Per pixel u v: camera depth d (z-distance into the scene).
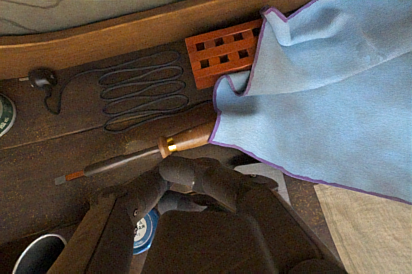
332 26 0.374
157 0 0.352
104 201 0.092
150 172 0.131
